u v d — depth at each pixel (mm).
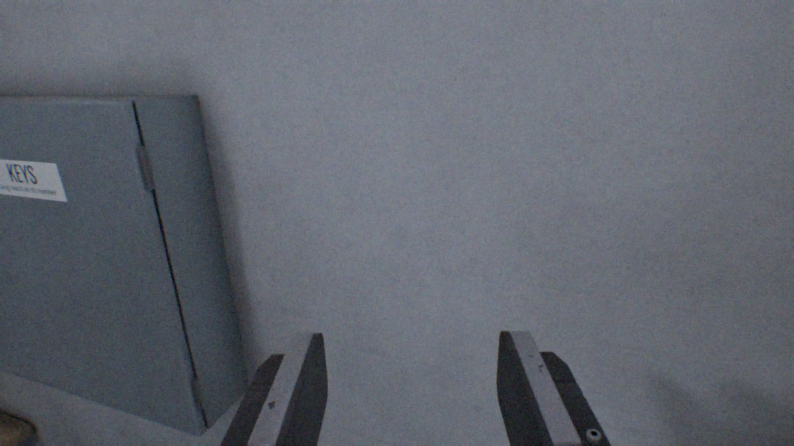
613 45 311
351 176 421
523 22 326
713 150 311
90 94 508
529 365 95
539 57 330
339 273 466
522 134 353
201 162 466
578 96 329
